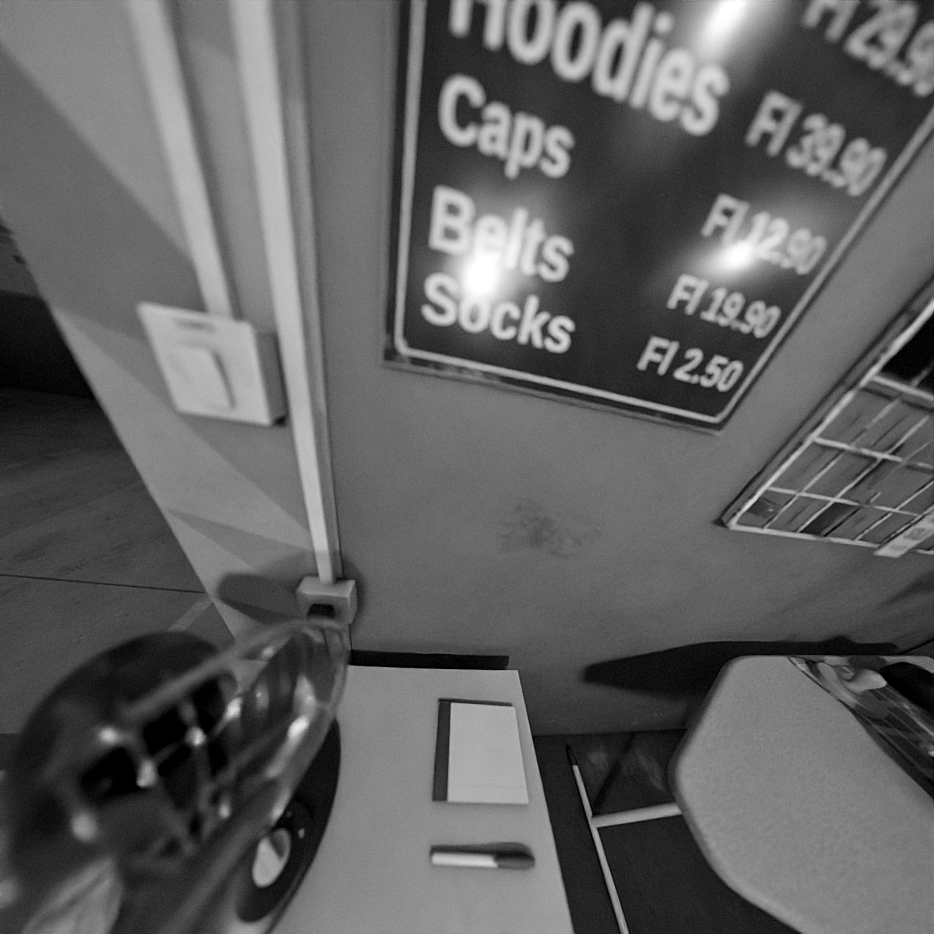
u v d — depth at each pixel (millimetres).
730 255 178
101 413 2508
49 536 1190
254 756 173
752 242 175
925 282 200
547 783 778
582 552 357
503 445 261
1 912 80
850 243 177
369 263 178
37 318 2360
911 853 271
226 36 124
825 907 229
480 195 156
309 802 271
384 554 337
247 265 174
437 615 421
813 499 330
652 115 141
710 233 171
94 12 117
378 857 258
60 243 160
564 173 153
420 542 328
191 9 119
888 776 336
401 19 120
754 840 262
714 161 152
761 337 209
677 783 299
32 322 2374
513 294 186
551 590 401
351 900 234
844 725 391
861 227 172
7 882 76
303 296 182
